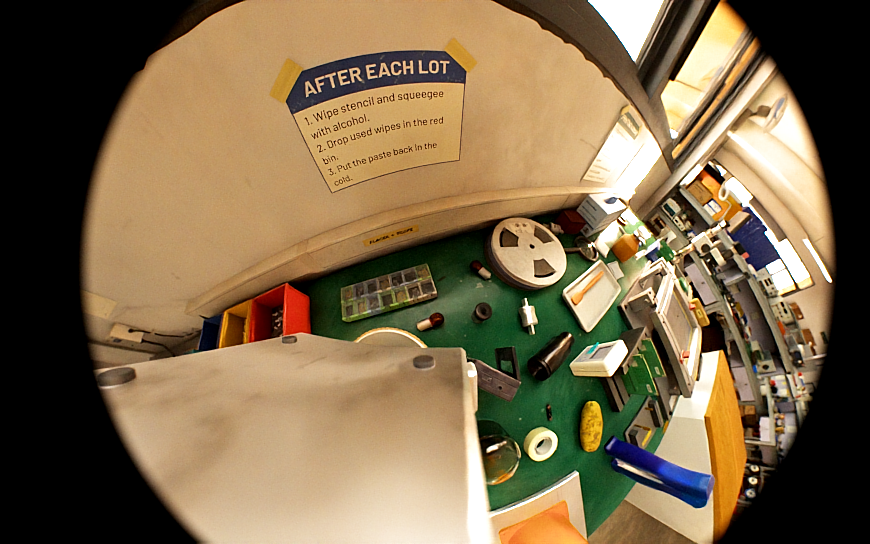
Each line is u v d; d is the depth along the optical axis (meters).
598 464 0.115
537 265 0.294
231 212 0.092
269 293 0.177
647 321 0.261
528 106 0.159
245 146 0.061
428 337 0.245
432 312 0.267
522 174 0.286
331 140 0.118
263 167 0.091
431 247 0.335
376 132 0.136
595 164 0.316
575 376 0.217
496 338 0.253
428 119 0.147
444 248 0.336
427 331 0.250
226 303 0.143
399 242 0.279
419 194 0.246
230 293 0.139
